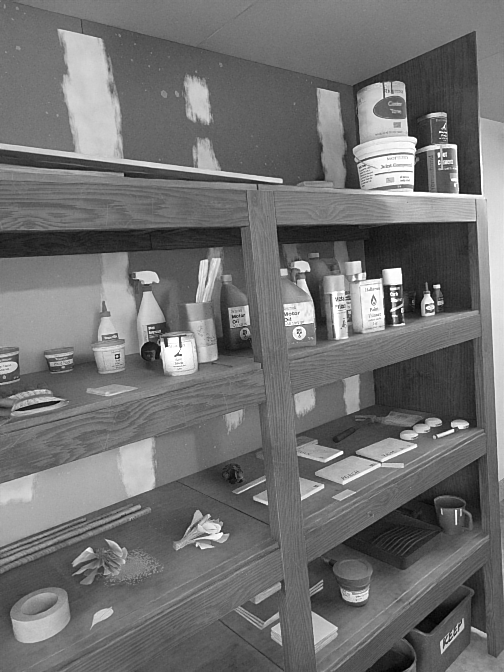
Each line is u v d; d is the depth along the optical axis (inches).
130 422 42.08
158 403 43.70
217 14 65.37
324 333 69.51
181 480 72.95
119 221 40.94
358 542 82.17
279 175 84.67
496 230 134.66
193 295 74.61
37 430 37.36
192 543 54.46
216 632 67.13
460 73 79.76
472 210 76.94
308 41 75.66
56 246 60.23
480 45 83.36
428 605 72.37
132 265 68.30
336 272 73.92
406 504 97.21
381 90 68.19
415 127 86.93
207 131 75.30
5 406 41.43
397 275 69.09
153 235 68.32
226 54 77.27
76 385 48.80
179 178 49.91
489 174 131.29
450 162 75.38
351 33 74.46
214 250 76.70
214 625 68.53
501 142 134.96
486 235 79.81
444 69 81.59
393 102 68.37
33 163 44.02
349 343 59.95
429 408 93.20
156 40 69.56
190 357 48.91
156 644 44.29
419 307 91.61
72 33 62.25
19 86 58.65
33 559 54.57
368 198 61.02
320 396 92.68
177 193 44.27
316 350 56.39
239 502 63.92
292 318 57.93
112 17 63.58
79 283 63.79
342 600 71.04
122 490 68.36
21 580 51.13
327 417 94.07
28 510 60.70
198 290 53.08
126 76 66.94
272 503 53.48
